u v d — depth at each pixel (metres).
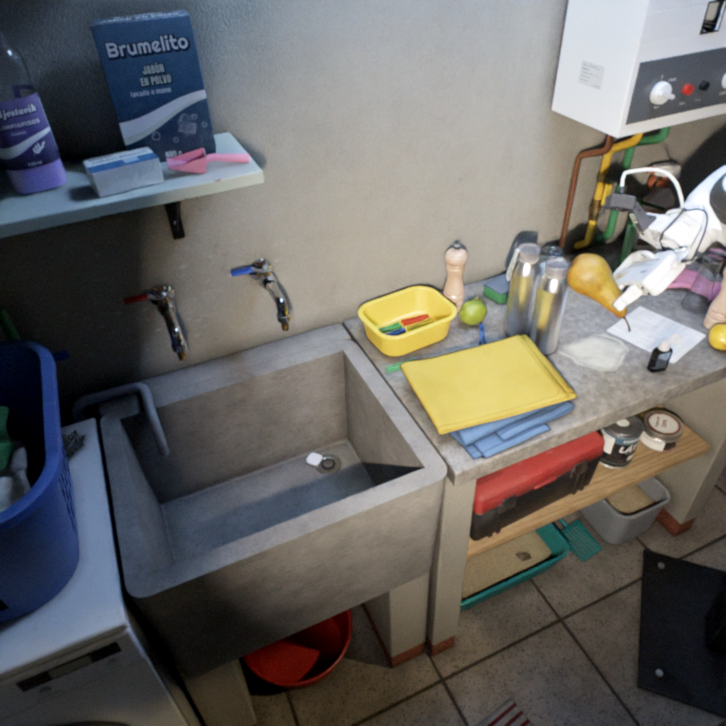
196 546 1.376
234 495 1.484
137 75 0.944
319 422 1.539
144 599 0.970
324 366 1.442
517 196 1.539
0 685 0.906
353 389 1.445
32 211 0.904
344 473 1.524
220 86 1.096
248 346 1.459
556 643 1.735
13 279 1.140
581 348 1.406
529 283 1.345
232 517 1.434
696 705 1.583
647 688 1.620
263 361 1.416
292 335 1.496
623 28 1.167
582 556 1.945
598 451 1.528
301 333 1.504
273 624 1.192
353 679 1.680
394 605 1.471
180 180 0.973
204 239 1.253
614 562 1.925
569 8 1.275
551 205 1.606
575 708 1.601
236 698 1.410
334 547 1.113
